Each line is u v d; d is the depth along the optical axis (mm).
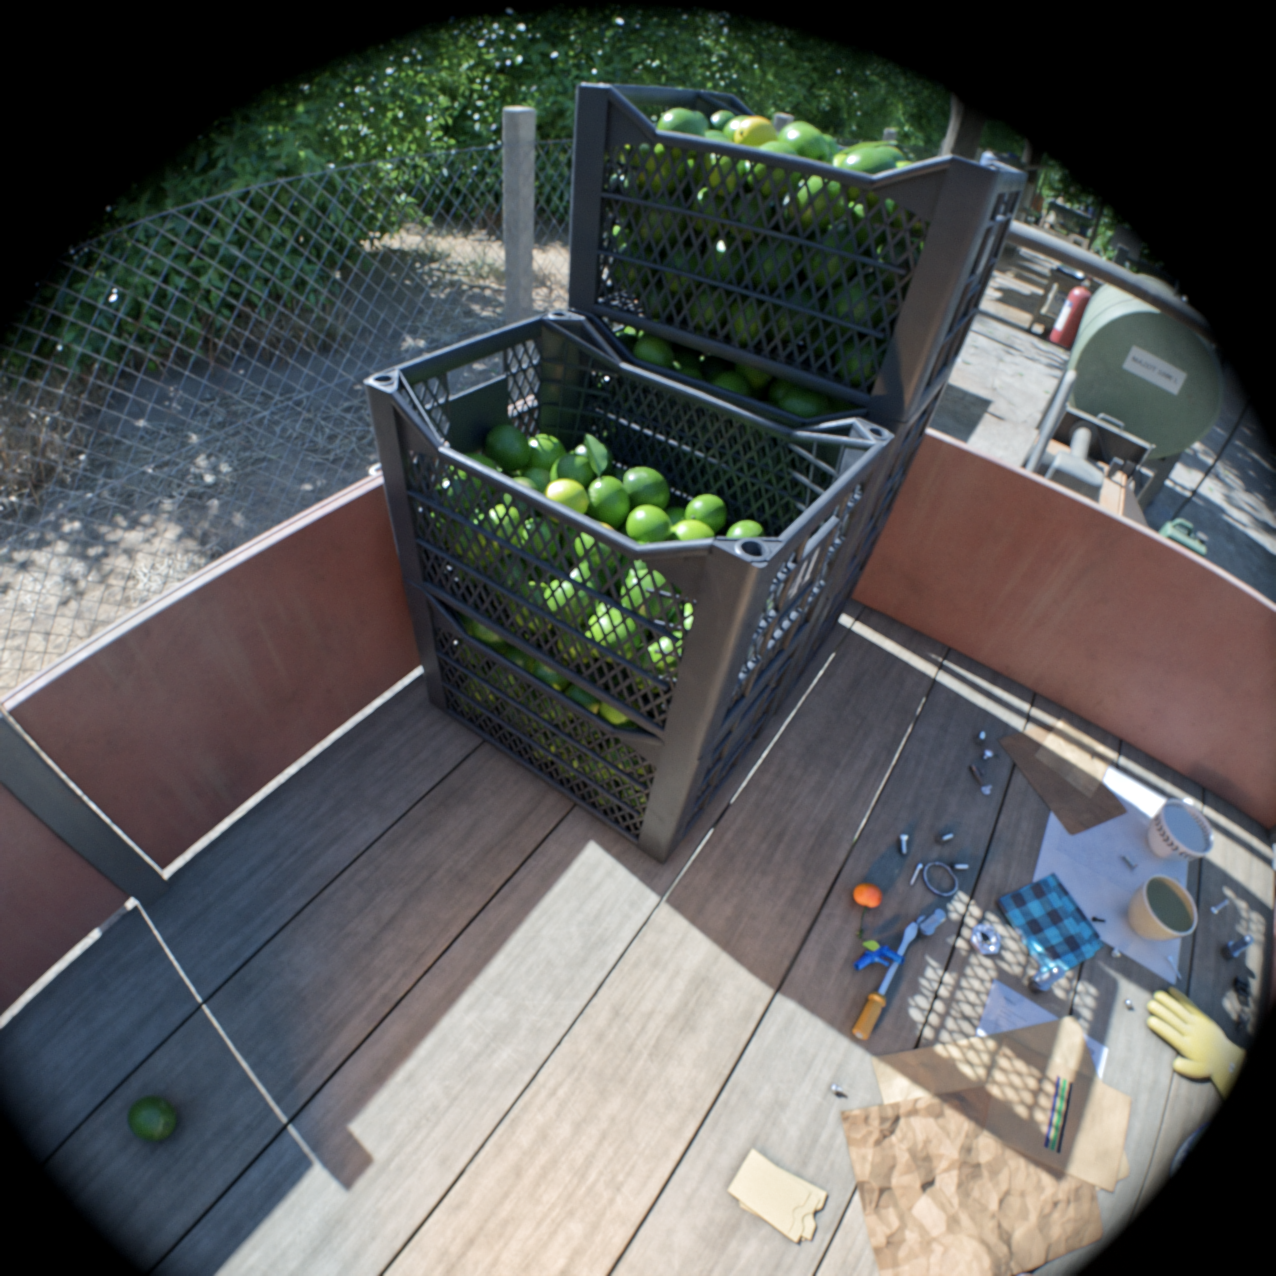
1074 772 1177
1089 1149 753
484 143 5643
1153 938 924
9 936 711
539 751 1044
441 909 922
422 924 906
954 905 987
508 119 2003
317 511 849
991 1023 869
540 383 937
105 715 710
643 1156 743
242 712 898
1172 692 1121
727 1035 842
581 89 675
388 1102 756
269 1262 627
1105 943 957
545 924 921
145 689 743
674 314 826
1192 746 1152
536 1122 758
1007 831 1083
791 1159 749
